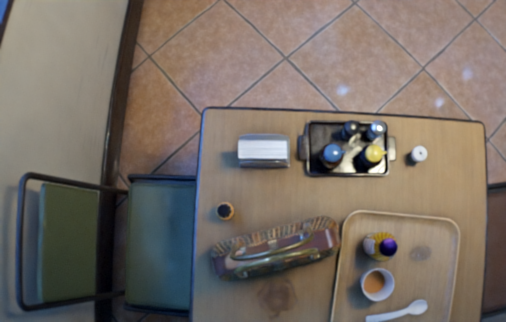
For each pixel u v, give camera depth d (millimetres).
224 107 1004
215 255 806
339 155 873
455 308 901
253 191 969
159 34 1823
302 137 965
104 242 1591
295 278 934
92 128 1493
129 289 1197
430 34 1762
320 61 1764
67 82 1269
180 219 1222
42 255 888
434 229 930
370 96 1729
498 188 1229
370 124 973
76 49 1304
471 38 1751
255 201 965
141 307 1231
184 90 1773
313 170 965
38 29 1048
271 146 885
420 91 1723
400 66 1744
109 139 1624
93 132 1504
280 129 988
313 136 977
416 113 1709
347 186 960
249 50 1787
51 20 1112
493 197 1185
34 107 1082
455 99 1710
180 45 1808
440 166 956
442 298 903
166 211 1224
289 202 961
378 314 907
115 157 1689
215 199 970
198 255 953
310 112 991
